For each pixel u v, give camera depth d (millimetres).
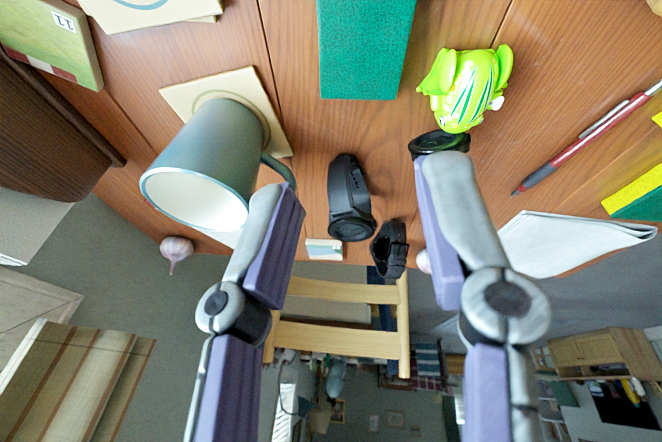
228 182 178
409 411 6371
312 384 4699
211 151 181
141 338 400
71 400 313
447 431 6091
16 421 310
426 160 64
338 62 173
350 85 186
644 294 2322
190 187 235
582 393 3985
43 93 231
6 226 227
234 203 241
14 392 318
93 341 349
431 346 4850
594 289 2333
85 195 272
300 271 1252
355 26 155
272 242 68
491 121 225
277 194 76
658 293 2275
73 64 206
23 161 221
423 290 2789
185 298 761
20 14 179
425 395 6530
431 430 6154
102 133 281
